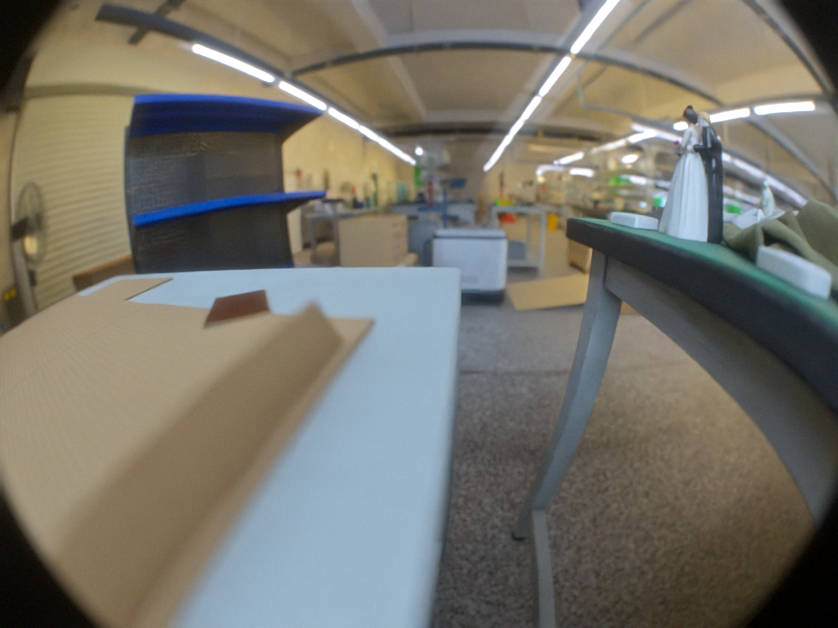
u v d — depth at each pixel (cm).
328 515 5.4
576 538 50.2
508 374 131.4
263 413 7.4
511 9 303.5
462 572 47.2
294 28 329.3
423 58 522.8
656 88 439.3
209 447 5.0
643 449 72.9
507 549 52.1
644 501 53.3
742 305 7.5
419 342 14.1
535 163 1340.9
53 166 76.4
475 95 773.3
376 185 1130.7
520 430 95.6
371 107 872.7
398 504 5.8
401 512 5.6
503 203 285.5
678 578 23.2
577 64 460.5
